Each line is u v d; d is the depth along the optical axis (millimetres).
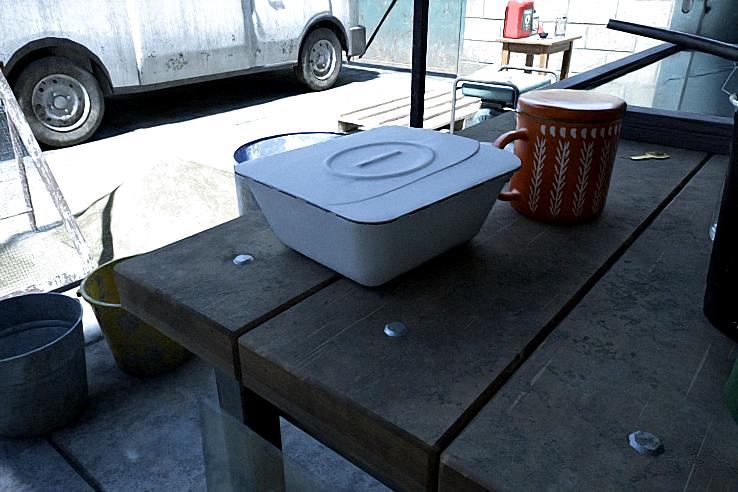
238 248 463
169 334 413
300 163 433
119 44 3723
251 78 5951
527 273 425
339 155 447
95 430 1441
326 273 425
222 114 4507
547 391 307
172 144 3751
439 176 406
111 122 4275
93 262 2116
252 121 4306
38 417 1395
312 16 4945
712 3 2442
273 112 4568
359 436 303
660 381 315
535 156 490
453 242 436
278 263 440
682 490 250
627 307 382
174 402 1531
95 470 1328
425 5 2008
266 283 412
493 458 265
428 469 276
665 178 613
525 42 3689
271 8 4592
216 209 2485
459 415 291
